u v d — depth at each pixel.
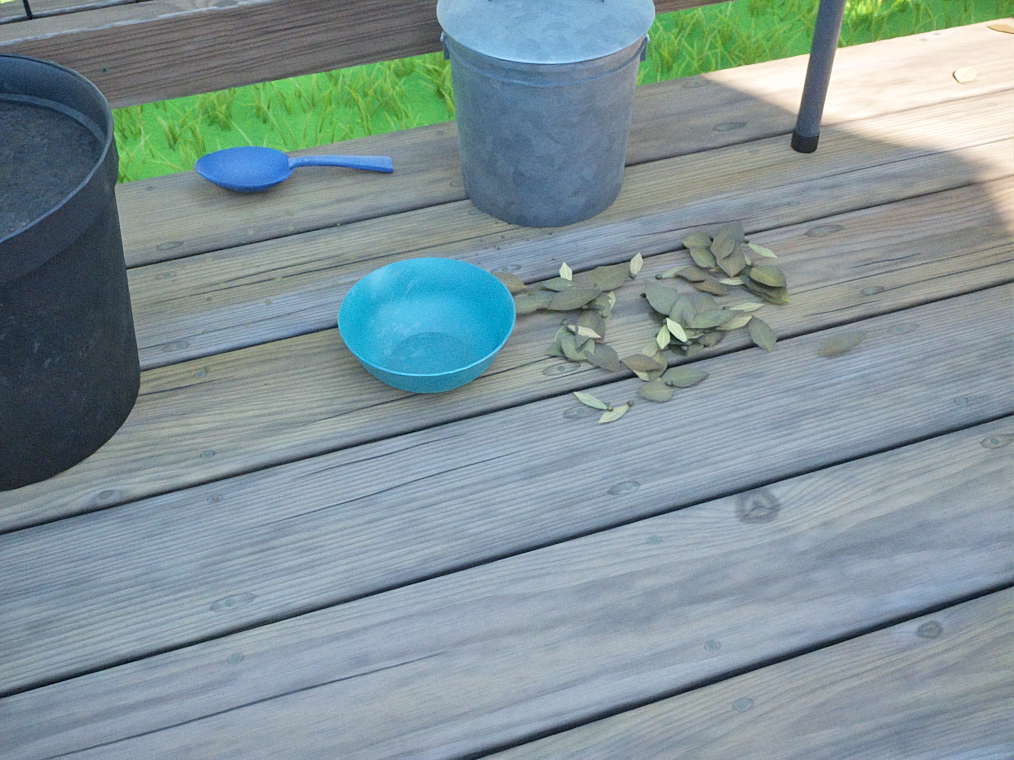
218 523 0.890
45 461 0.904
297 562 0.864
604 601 0.837
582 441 0.949
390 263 1.109
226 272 1.101
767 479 0.922
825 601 0.836
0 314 0.783
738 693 0.785
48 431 0.884
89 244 0.822
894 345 1.027
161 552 0.871
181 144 2.005
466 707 0.778
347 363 1.014
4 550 0.872
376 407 0.976
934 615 0.828
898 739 0.760
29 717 0.773
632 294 1.077
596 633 0.818
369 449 0.943
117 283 0.889
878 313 1.063
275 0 1.132
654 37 2.208
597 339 1.033
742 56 2.130
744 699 0.781
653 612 0.830
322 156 1.191
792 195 1.184
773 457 0.935
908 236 1.137
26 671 0.799
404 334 1.028
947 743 0.758
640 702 0.788
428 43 1.219
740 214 1.162
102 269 0.853
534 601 0.838
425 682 0.791
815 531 0.881
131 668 0.800
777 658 0.812
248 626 0.830
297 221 1.156
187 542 0.877
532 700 0.781
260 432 0.956
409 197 1.184
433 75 2.143
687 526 0.885
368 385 0.994
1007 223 1.151
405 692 0.786
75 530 0.885
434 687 0.789
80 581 0.852
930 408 0.973
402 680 0.792
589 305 1.058
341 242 1.132
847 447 0.942
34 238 0.759
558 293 1.058
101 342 0.884
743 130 1.269
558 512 0.896
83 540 0.879
